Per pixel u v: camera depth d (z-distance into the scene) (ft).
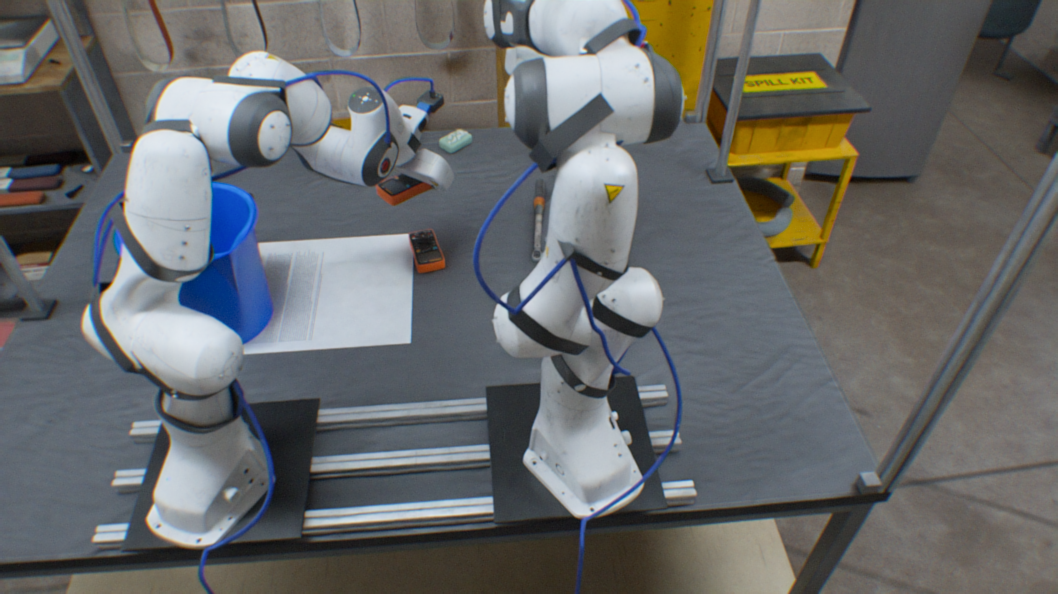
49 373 4.935
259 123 3.222
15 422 4.637
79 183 8.046
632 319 3.508
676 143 6.976
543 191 6.282
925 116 9.936
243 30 7.882
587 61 2.854
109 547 3.994
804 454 4.451
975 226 10.071
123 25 7.665
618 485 4.053
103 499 4.238
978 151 11.447
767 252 5.819
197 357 3.251
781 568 5.736
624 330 3.530
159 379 3.362
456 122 8.999
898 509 6.942
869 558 6.588
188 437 3.745
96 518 4.149
